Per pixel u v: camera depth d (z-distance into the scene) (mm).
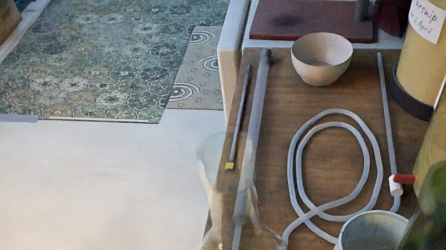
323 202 556
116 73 2223
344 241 451
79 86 2175
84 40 2444
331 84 705
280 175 590
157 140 1898
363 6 805
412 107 637
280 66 745
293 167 597
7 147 1937
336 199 557
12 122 2044
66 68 2282
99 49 2375
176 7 2606
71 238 1600
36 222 1658
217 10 2550
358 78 709
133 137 1921
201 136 1894
